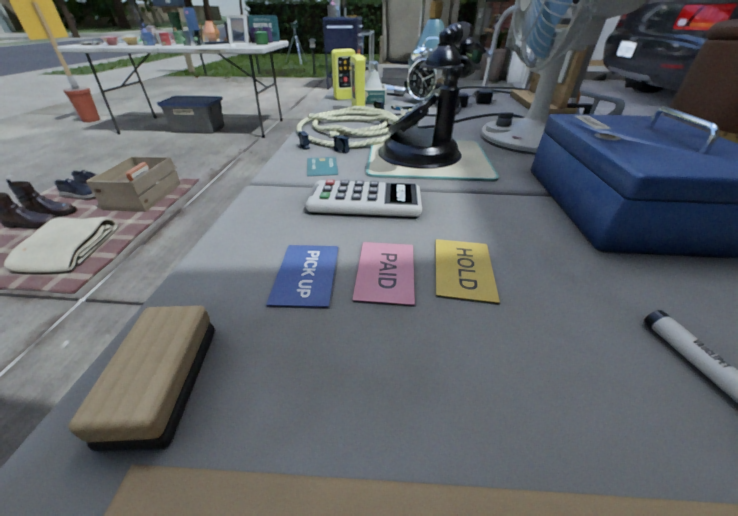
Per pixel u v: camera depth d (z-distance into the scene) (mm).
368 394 238
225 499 187
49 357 1134
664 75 3488
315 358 263
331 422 222
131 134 3211
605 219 366
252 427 220
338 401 234
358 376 250
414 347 272
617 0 531
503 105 968
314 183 535
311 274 344
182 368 227
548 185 501
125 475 197
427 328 288
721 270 350
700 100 1500
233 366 258
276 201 482
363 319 296
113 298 1367
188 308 262
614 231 360
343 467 200
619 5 538
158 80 5764
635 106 4074
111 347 273
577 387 242
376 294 319
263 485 192
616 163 354
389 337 280
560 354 266
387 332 284
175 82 5593
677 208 337
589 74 5643
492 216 444
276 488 191
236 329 288
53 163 2598
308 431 217
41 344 1179
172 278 343
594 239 383
